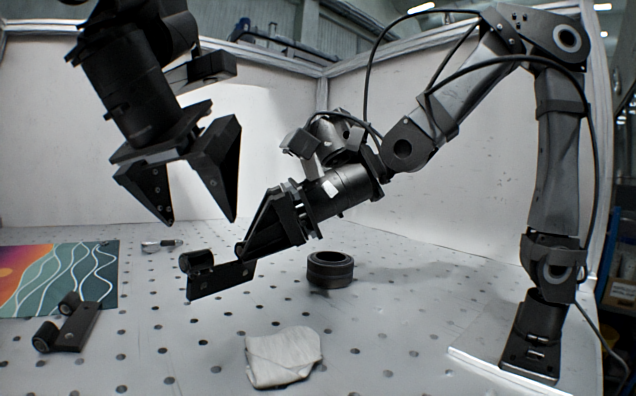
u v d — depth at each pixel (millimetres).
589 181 402
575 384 146
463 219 682
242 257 319
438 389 202
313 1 6097
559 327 209
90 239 528
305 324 329
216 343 264
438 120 274
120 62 144
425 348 274
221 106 909
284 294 413
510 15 210
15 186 464
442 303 389
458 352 247
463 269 542
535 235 257
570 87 195
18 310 185
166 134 190
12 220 460
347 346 284
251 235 307
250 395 193
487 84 251
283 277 482
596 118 358
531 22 198
